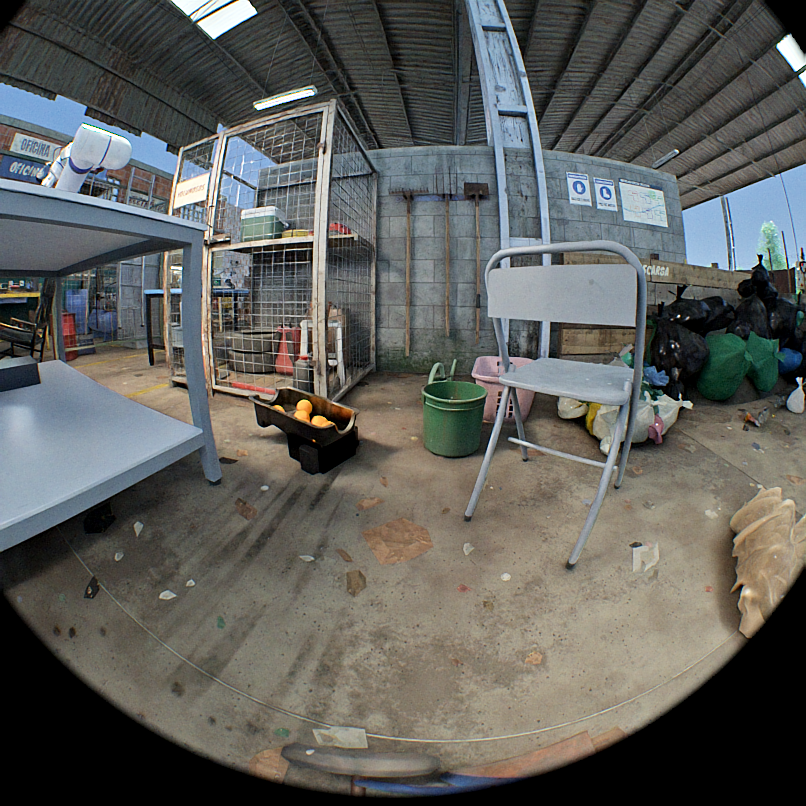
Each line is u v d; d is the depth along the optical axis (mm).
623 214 2135
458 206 2428
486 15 2226
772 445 425
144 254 835
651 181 2037
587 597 343
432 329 2518
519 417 912
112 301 3324
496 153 2264
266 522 671
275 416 1115
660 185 2015
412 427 1435
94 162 605
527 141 2293
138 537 432
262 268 2791
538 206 2276
